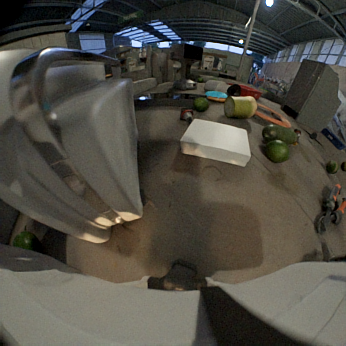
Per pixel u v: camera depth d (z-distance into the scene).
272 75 5.142
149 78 0.439
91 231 0.057
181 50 0.286
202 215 0.126
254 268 0.097
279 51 3.765
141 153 0.167
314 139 0.409
